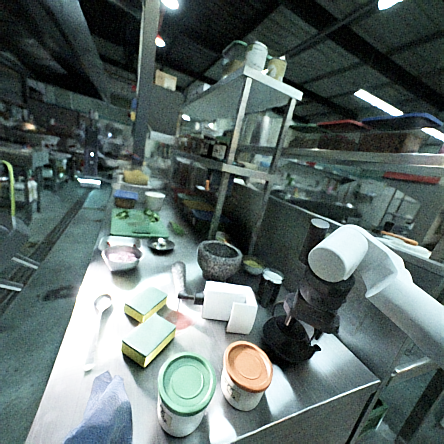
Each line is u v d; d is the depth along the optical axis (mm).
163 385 340
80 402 356
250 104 1067
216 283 604
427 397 980
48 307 1529
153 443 328
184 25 3954
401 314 314
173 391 340
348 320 627
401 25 3033
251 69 740
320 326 456
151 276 724
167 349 476
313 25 2961
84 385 378
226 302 580
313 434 491
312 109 6964
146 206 1436
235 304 537
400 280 323
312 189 5544
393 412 1400
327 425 508
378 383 535
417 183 2139
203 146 1165
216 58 5020
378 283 366
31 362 1182
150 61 2322
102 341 460
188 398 335
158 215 1324
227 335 554
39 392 1069
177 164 2373
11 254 268
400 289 317
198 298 579
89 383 382
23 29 3267
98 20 4848
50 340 1311
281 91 811
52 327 1392
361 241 368
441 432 1372
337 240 355
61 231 2618
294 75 4976
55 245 2293
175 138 1792
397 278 325
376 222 5594
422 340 306
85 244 2450
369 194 5663
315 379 492
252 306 544
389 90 4737
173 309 599
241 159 5111
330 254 337
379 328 556
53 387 368
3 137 3219
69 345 438
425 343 304
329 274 350
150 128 2670
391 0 1818
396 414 1393
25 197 2588
